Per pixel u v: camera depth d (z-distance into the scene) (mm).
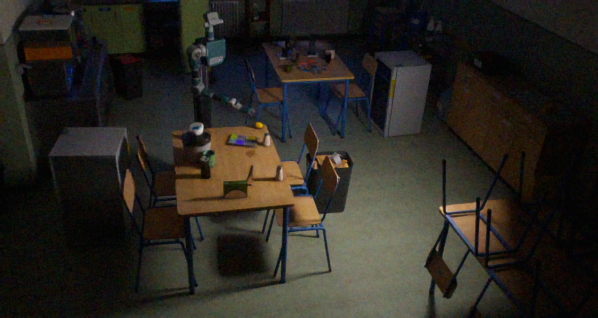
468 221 3650
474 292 4161
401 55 6174
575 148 4922
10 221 4711
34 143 5074
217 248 4499
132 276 4182
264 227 4649
